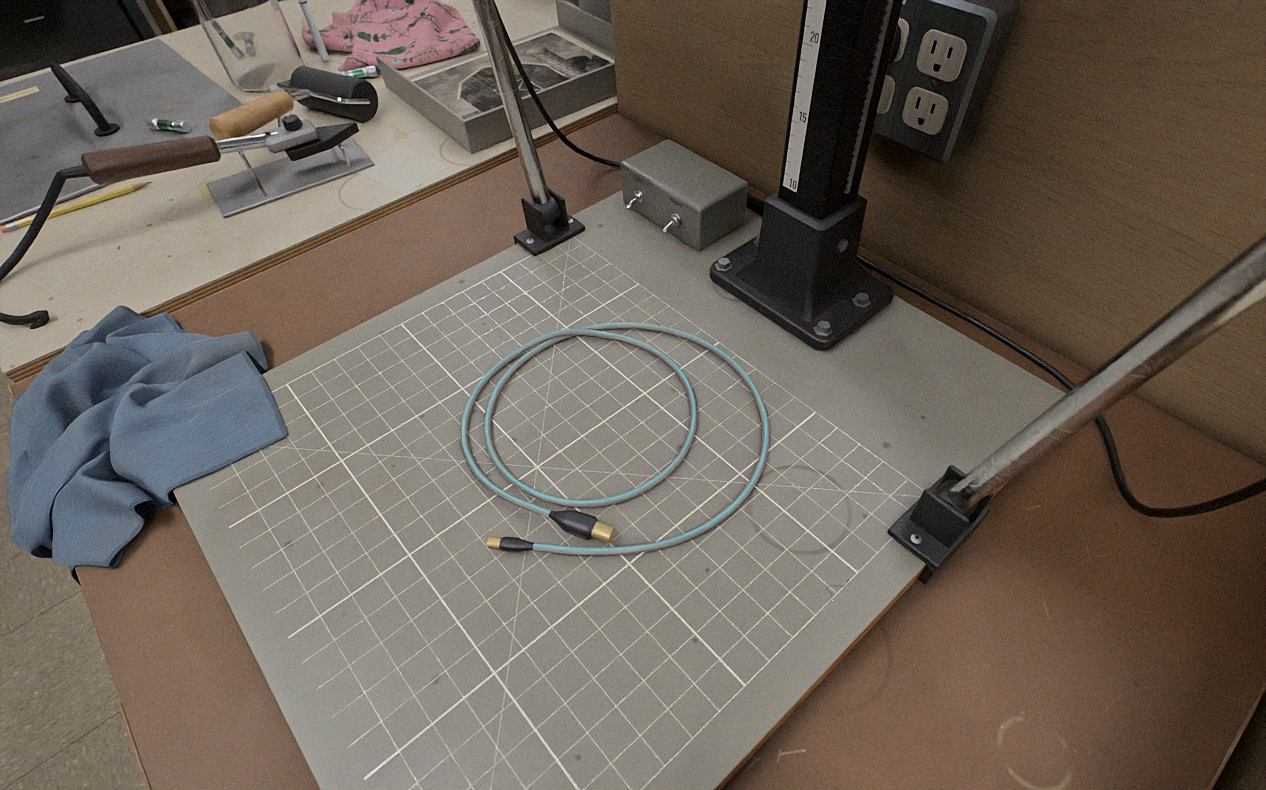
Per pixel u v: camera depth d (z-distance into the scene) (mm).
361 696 365
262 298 624
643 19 709
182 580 443
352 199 725
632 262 597
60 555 457
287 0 1106
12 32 3134
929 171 552
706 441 468
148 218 713
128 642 417
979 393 489
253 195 728
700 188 587
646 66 746
